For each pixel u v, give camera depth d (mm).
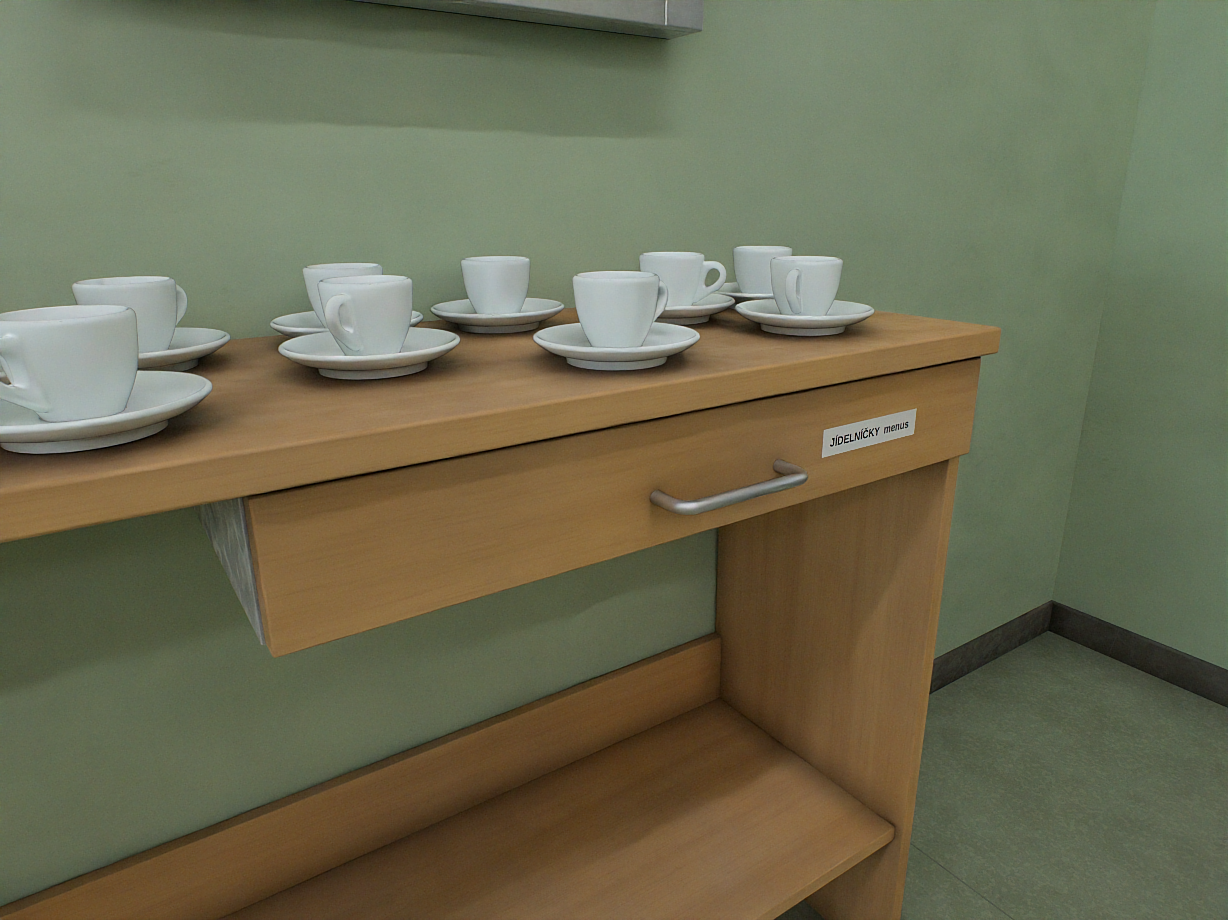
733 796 993
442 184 791
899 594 878
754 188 1012
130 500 381
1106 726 1466
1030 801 1287
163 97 647
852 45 1045
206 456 396
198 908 813
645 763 1052
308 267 680
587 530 551
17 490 355
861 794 981
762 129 996
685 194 956
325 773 880
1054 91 1314
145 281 604
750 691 1125
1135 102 1460
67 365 396
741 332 736
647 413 543
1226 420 1442
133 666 742
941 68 1150
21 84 597
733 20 933
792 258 756
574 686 1040
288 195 716
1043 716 1495
